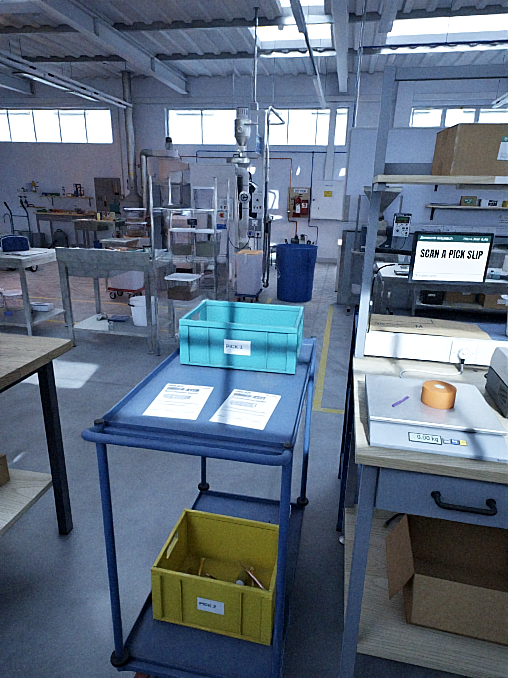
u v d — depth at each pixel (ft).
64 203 36.078
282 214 33.022
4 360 5.321
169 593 4.823
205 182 22.219
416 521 5.471
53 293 21.825
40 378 5.985
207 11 20.102
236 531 5.518
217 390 4.499
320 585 6.017
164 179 31.710
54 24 22.128
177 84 30.163
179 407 4.122
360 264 20.448
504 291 11.445
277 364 4.895
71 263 13.771
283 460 3.136
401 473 3.791
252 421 3.905
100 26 20.818
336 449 9.184
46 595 5.786
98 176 34.851
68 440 9.272
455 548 5.461
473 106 29.044
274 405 4.207
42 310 16.219
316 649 5.189
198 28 21.253
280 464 3.127
